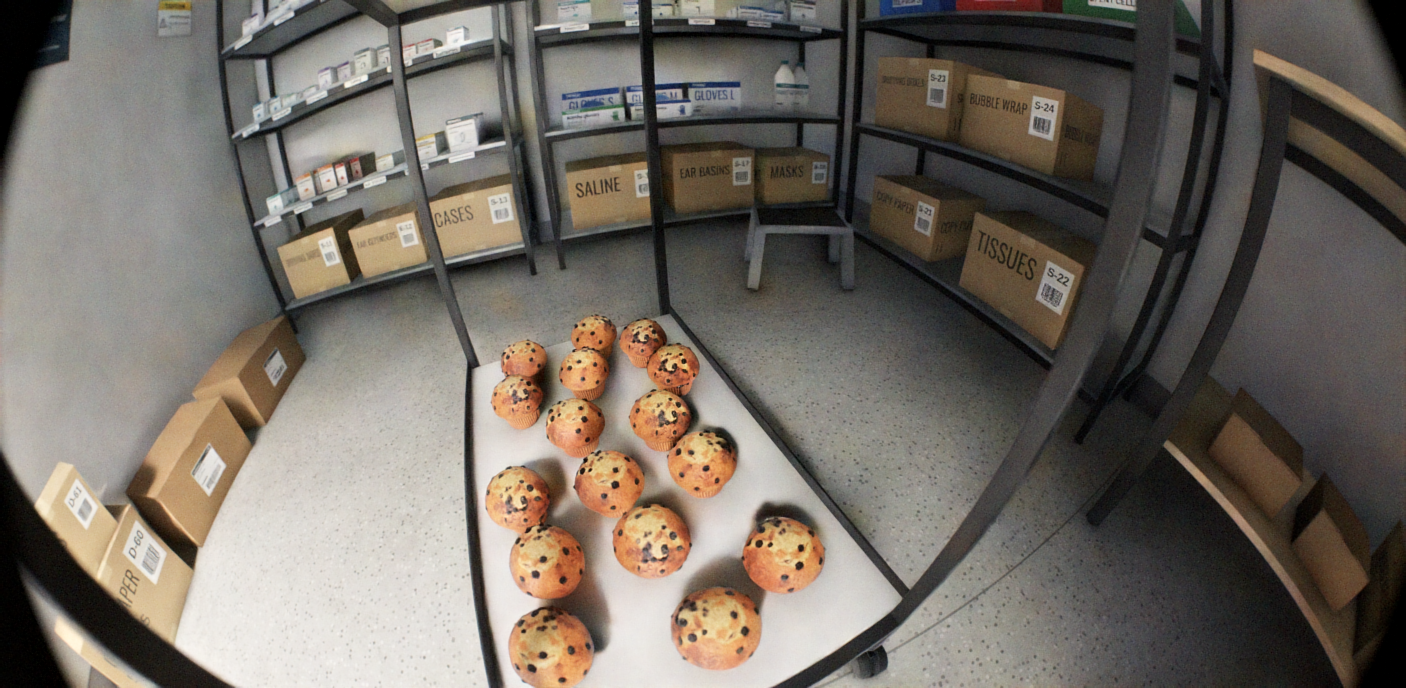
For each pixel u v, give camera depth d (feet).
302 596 1.458
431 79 4.427
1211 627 0.873
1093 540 1.790
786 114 5.227
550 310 4.431
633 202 5.383
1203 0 0.662
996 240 3.201
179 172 1.822
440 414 3.018
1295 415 0.956
